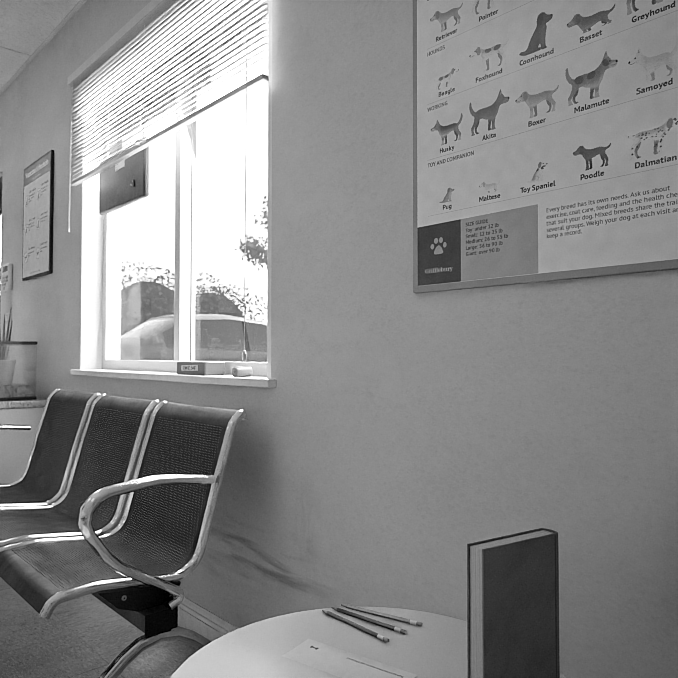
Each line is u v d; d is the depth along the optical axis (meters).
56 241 3.270
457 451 1.354
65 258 3.165
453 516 1.359
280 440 1.819
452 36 1.365
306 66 1.764
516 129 1.243
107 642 2.133
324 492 1.672
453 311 1.369
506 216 1.256
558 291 1.188
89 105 2.851
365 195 1.579
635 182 1.070
